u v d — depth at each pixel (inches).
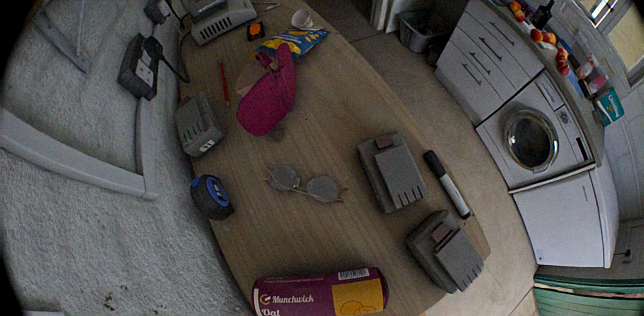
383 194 11.03
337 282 8.94
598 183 15.20
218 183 11.62
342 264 11.12
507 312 37.03
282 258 11.25
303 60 15.24
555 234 30.81
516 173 43.15
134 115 8.38
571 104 18.15
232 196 12.31
